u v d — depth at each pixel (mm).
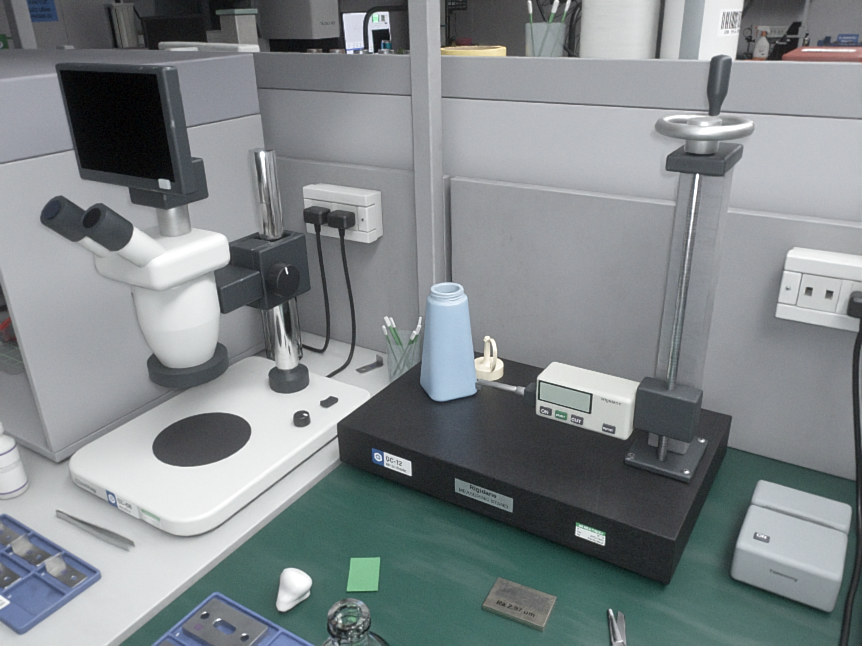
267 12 4408
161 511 770
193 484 812
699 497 740
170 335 790
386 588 701
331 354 1168
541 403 783
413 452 803
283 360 986
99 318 904
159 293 768
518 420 851
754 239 795
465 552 743
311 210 1050
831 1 4741
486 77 927
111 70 687
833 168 755
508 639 642
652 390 721
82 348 892
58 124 810
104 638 654
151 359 845
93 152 748
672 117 638
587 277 921
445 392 888
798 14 4864
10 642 653
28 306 823
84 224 676
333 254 1147
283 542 764
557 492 726
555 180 928
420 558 737
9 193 780
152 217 940
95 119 726
